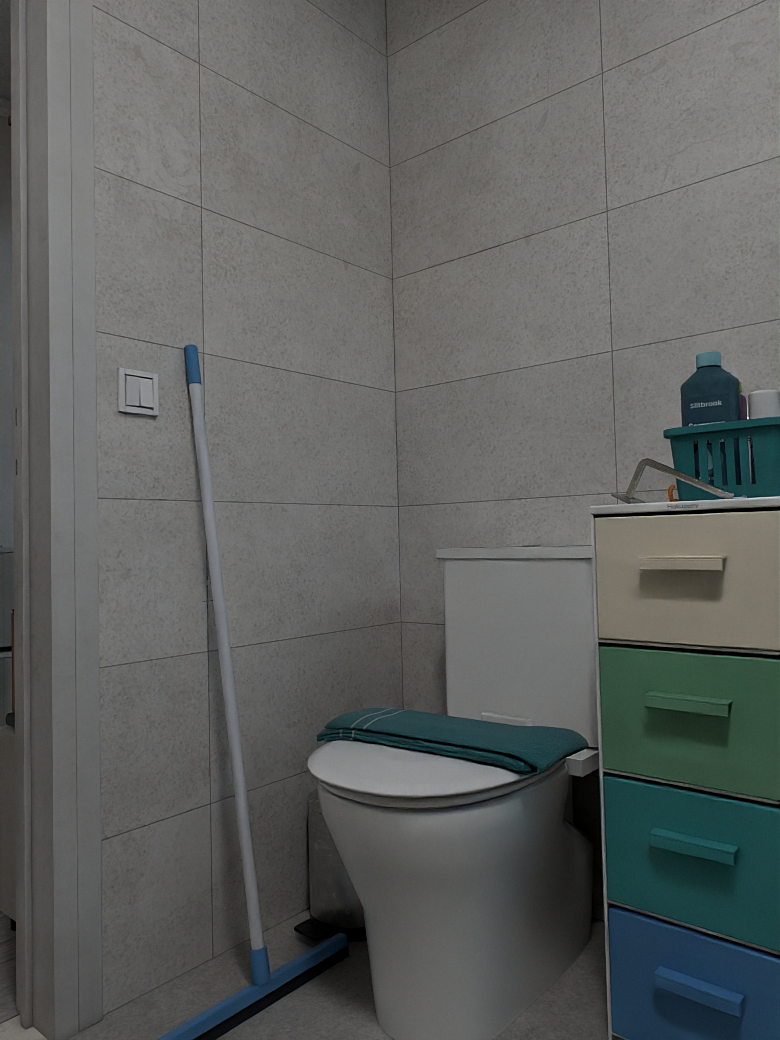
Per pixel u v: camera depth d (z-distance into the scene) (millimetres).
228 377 1578
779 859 1029
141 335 1428
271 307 1676
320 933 1514
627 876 1168
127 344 1405
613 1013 1180
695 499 1196
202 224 1545
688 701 1088
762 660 1047
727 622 1077
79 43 1345
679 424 1505
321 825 1566
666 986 1103
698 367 1213
